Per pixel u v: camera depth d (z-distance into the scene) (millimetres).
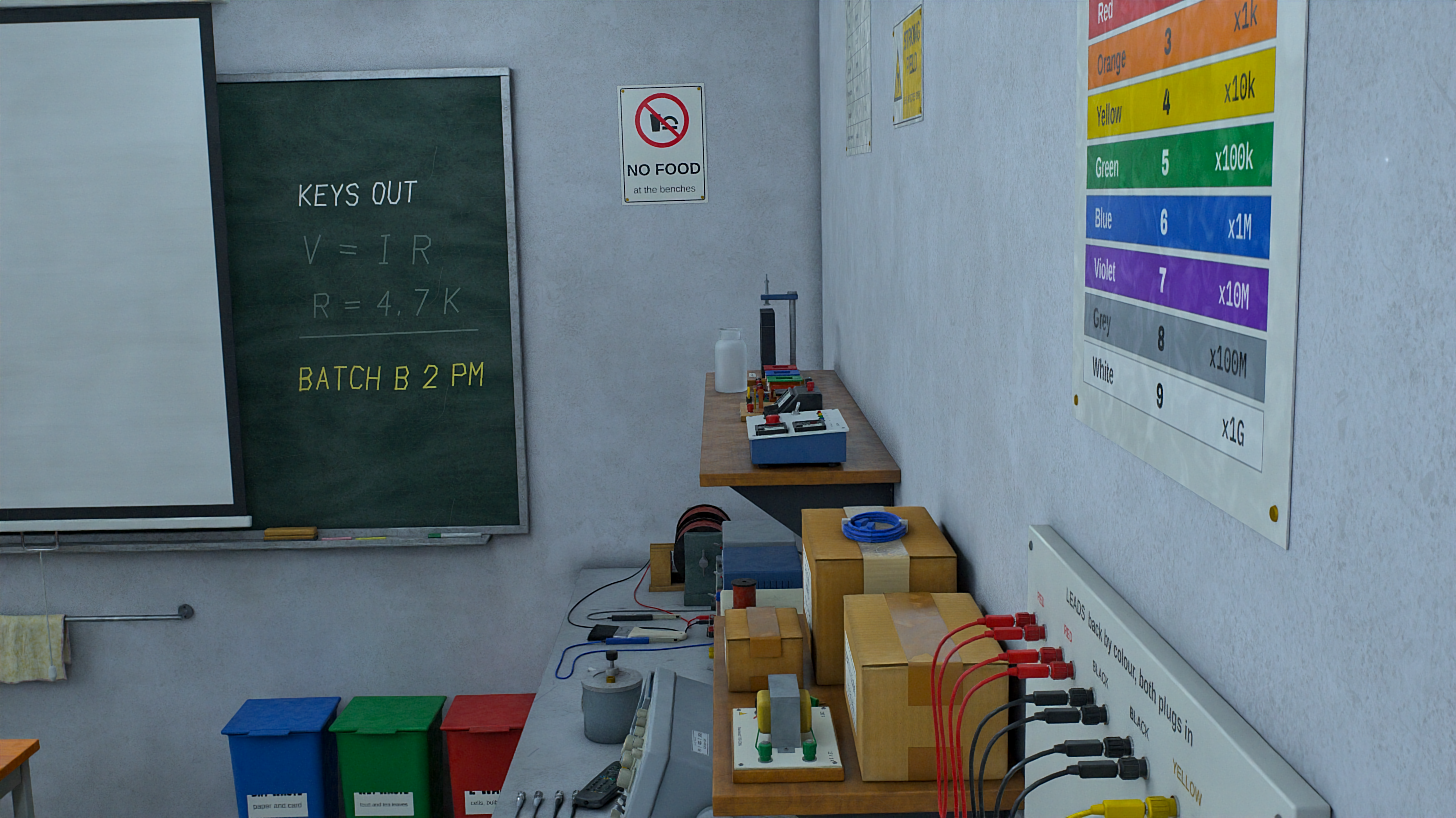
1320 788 619
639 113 3522
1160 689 790
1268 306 664
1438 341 509
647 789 1834
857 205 2631
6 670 3653
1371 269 561
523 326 3603
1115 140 914
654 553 3443
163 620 3657
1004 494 1310
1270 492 666
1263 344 671
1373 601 565
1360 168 568
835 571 1464
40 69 3374
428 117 3509
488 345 3594
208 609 3714
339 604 3711
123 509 3534
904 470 2031
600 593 3448
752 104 3521
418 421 3623
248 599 3709
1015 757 1283
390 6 3485
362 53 3502
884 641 1282
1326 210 601
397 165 3527
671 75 3510
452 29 3493
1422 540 524
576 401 3631
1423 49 514
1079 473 1032
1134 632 849
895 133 2050
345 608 3713
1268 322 664
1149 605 867
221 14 3488
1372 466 563
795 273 3583
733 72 3509
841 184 2960
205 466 3518
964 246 1495
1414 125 523
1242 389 700
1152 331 845
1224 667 737
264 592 3707
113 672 3739
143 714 3757
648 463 3655
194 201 3421
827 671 1480
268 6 3485
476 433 3628
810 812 1218
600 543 3687
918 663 1219
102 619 3653
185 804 3794
